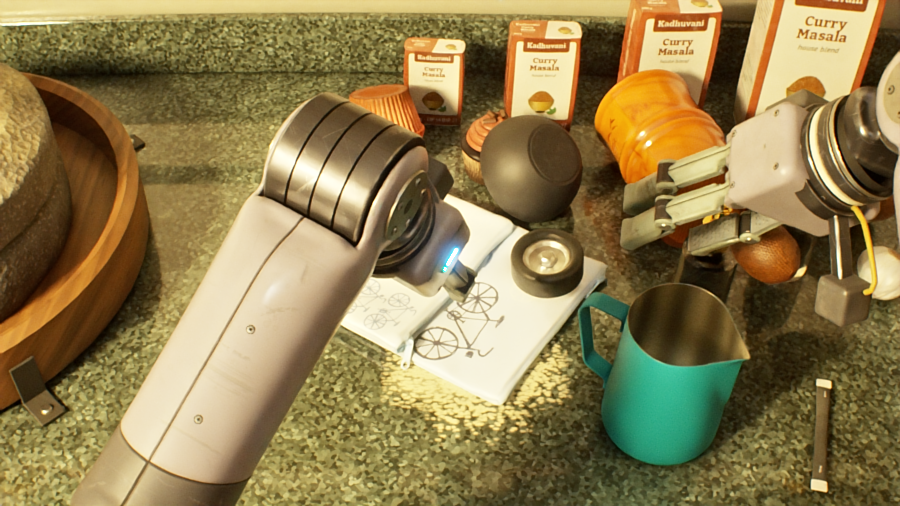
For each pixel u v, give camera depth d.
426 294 0.614
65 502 0.710
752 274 0.765
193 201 0.946
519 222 0.939
